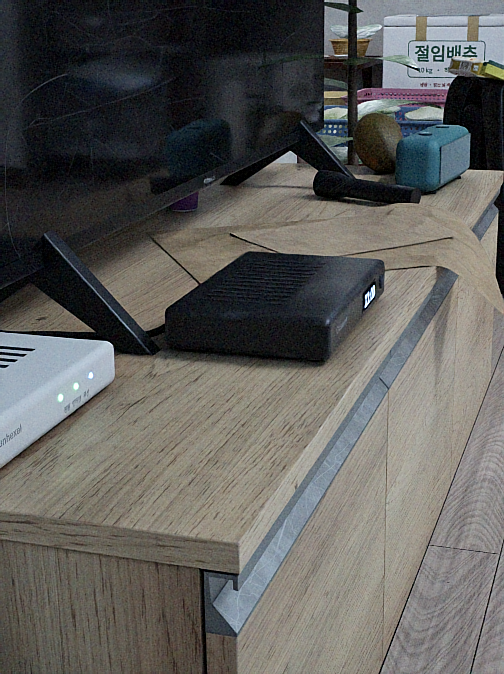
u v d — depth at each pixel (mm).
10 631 660
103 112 969
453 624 1307
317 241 1245
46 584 643
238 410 773
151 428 745
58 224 908
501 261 2585
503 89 2512
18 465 691
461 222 1323
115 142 996
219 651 622
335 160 1541
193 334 881
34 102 856
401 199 1417
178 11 1107
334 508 815
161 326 916
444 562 1444
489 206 1571
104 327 892
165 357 882
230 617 620
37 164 868
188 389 814
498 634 1286
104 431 741
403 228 1282
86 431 741
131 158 1030
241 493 650
